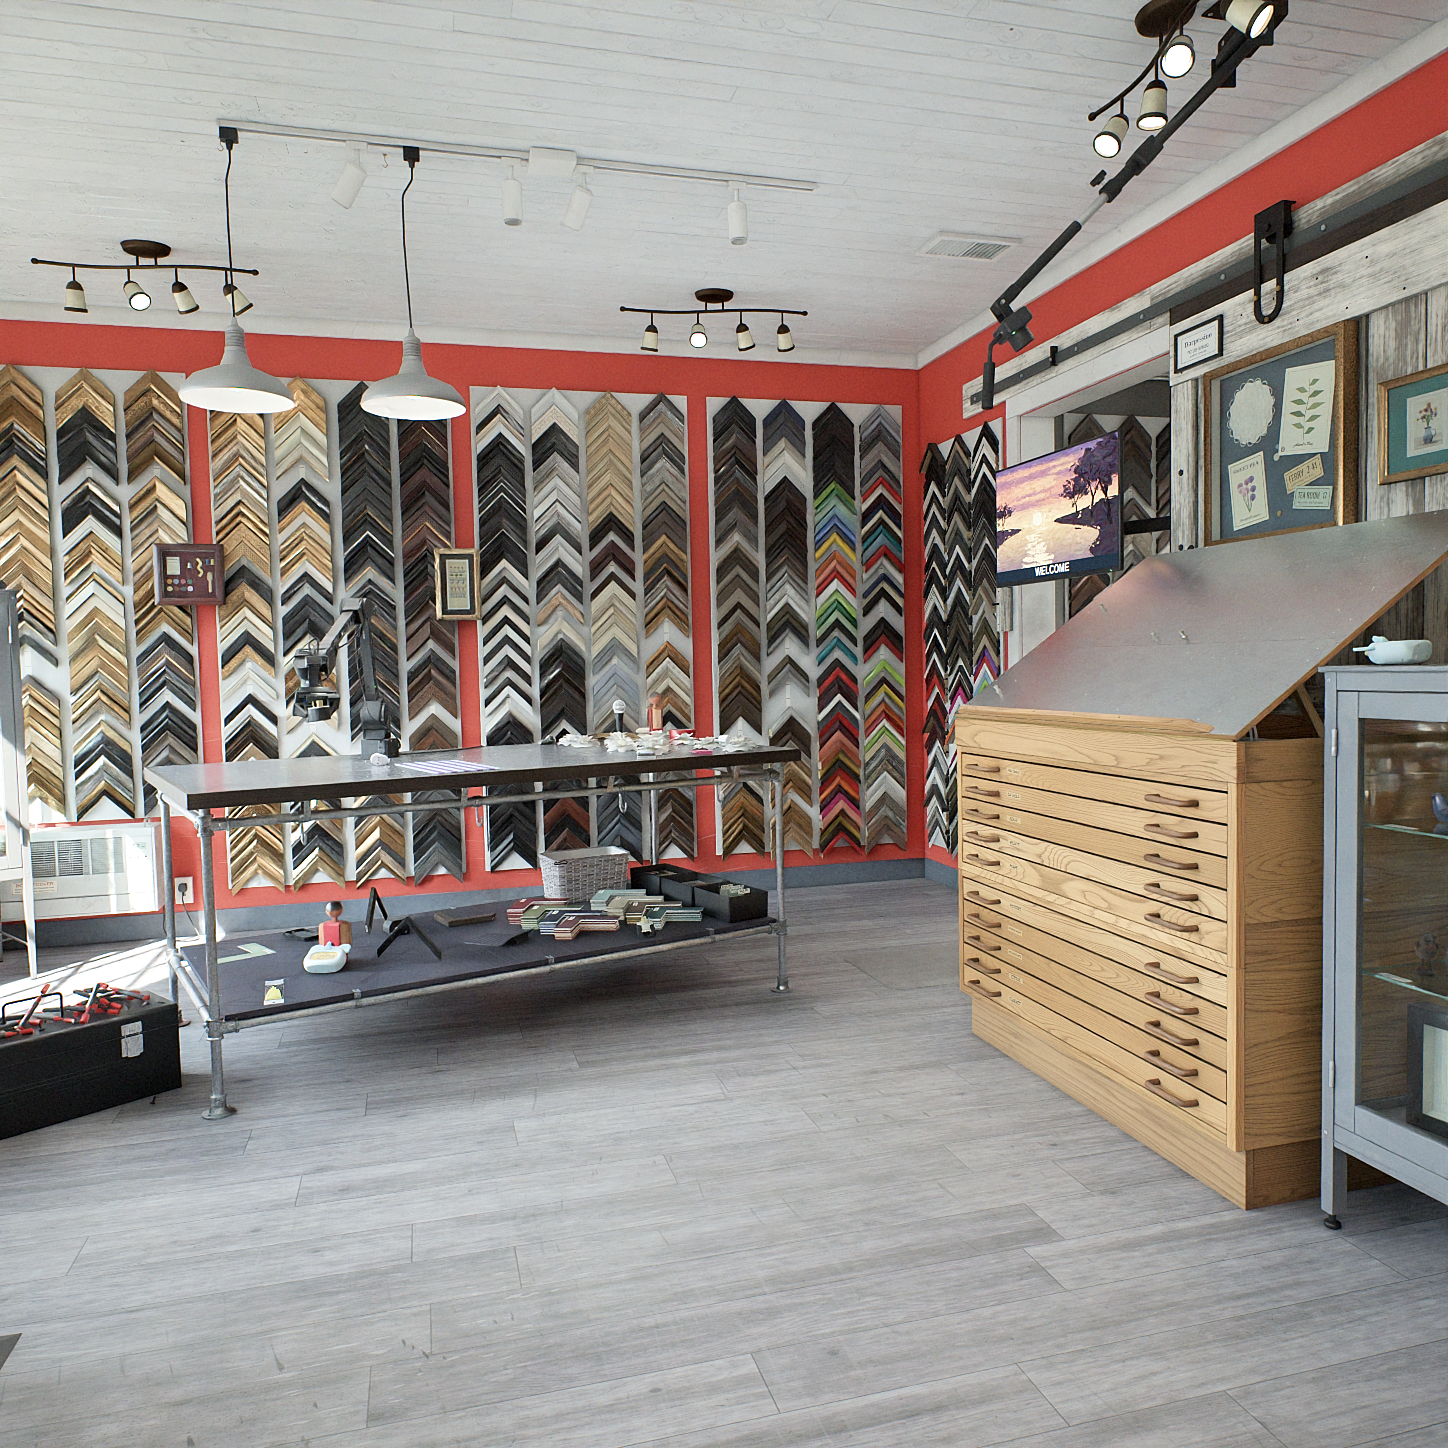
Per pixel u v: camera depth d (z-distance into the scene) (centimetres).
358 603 356.7
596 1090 303.8
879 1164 255.4
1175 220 381.5
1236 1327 190.7
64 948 476.6
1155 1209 232.0
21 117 313.2
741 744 380.9
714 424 546.7
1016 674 335.1
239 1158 265.9
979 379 511.5
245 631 493.7
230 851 495.4
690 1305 200.8
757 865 565.7
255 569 494.6
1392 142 297.0
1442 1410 168.8
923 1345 187.6
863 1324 193.9
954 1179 247.3
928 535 566.6
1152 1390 174.9
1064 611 606.4
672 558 543.2
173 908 366.4
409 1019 369.2
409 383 322.4
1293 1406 170.4
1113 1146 262.2
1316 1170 235.1
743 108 316.8
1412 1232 220.6
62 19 267.1
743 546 554.9
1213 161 357.5
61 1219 237.7
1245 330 341.3
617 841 542.1
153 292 458.3
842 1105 289.9
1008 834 312.0
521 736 526.6
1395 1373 177.7
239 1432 169.7
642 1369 182.8
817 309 499.1
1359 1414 168.3
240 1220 235.6
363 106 310.9
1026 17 274.7
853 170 358.4
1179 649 276.3
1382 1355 182.3
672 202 380.2
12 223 386.0
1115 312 411.7
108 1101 298.1
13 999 402.2
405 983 319.5
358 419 501.9
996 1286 204.8
